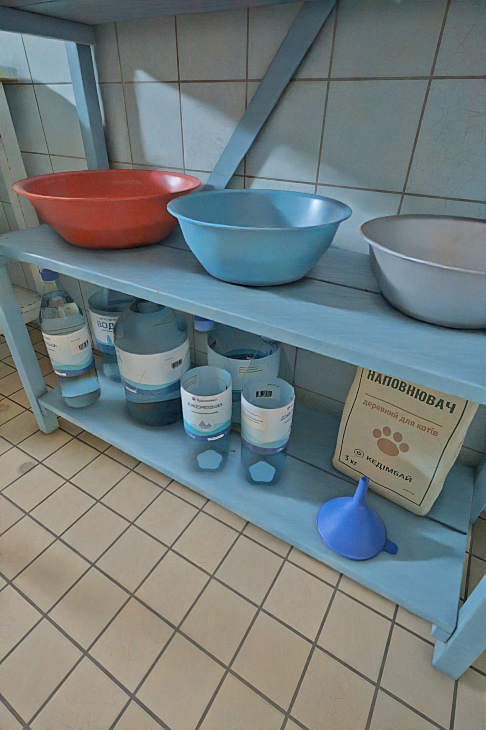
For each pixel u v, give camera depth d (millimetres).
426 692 558
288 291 525
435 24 503
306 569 704
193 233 498
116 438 809
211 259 510
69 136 930
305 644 605
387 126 583
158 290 520
